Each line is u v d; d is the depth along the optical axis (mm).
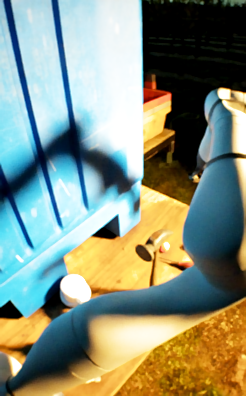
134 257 899
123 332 258
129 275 841
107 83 579
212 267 230
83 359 254
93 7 457
